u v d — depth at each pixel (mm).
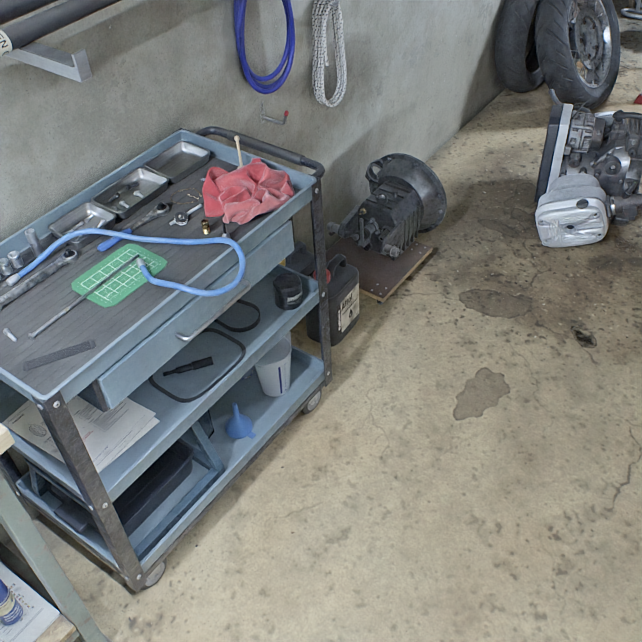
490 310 2572
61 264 1575
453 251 2815
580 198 2499
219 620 1827
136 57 1724
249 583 1893
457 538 1954
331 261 2366
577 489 2043
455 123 3382
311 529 1995
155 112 1841
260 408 2109
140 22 1695
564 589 1840
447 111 3260
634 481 2052
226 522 2024
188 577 1913
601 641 1744
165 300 1428
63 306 1494
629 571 1865
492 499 2034
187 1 1785
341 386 2356
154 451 1596
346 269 2416
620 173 2576
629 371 2340
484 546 1934
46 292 1528
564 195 2552
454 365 2396
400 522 1997
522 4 3225
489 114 3547
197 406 1660
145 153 1829
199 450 1983
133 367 1420
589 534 1943
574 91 3288
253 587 1885
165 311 1440
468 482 2076
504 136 3395
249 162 1812
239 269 1493
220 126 2061
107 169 1785
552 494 2035
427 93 3031
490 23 3270
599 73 3508
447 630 1781
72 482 1583
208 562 1941
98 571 1938
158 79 1806
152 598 1877
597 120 2595
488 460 2126
